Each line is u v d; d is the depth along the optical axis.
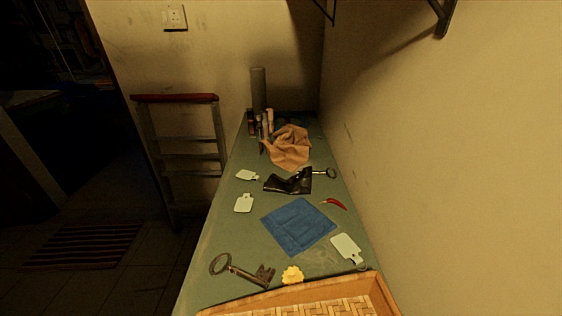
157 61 1.101
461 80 0.265
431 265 0.324
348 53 0.687
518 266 0.205
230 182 0.680
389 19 0.432
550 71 0.178
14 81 4.531
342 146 0.772
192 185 1.537
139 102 1.166
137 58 1.093
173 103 1.218
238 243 0.490
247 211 0.562
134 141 2.631
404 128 0.387
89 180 2.131
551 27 0.177
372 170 0.525
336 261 0.449
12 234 1.585
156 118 1.265
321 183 0.668
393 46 0.419
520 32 0.200
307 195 0.623
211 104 1.224
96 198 1.905
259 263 0.449
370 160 0.536
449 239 0.289
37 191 1.616
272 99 1.212
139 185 2.051
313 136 0.944
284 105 1.231
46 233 1.588
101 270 1.340
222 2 0.973
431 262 0.324
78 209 1.791
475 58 0.246
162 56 1.089
